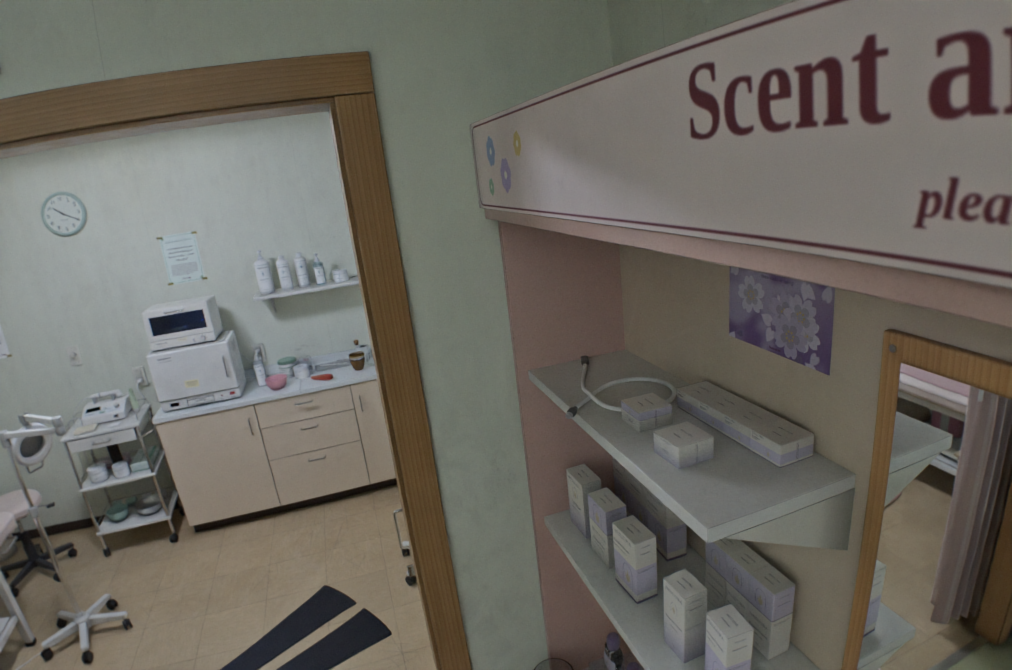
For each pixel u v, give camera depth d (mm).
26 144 708
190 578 2962
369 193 864
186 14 737
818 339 613
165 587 2896
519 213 766
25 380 3211
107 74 724
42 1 672
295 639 2485
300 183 3474
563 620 1173
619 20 895
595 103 491
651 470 651
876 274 270
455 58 866
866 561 580
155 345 3102
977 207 208
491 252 957
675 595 722
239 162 3336
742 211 343
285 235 3517
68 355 3259
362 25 814
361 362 3522
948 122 212
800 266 317
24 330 3151
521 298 974
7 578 2994
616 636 1128
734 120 333
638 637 788
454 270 944
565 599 1161
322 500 3611
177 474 3222
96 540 3365
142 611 2715
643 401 766
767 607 703
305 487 3485
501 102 904
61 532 3465
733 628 645
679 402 794
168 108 750
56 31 688
